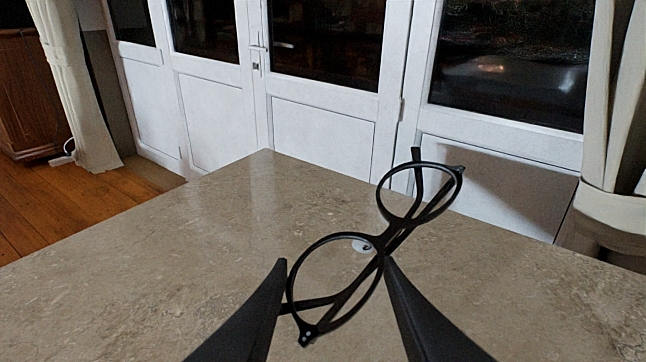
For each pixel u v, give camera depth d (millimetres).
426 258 554
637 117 723
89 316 442
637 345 426
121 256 540
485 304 476
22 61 2422
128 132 2787
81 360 391
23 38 2348
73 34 2200
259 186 740
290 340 420
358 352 408
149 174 2585
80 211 2156
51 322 433
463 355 105
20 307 451
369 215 656
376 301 475
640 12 605
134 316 444
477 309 468
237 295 478
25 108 2512
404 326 133
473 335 432
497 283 511
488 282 512
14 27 2413
